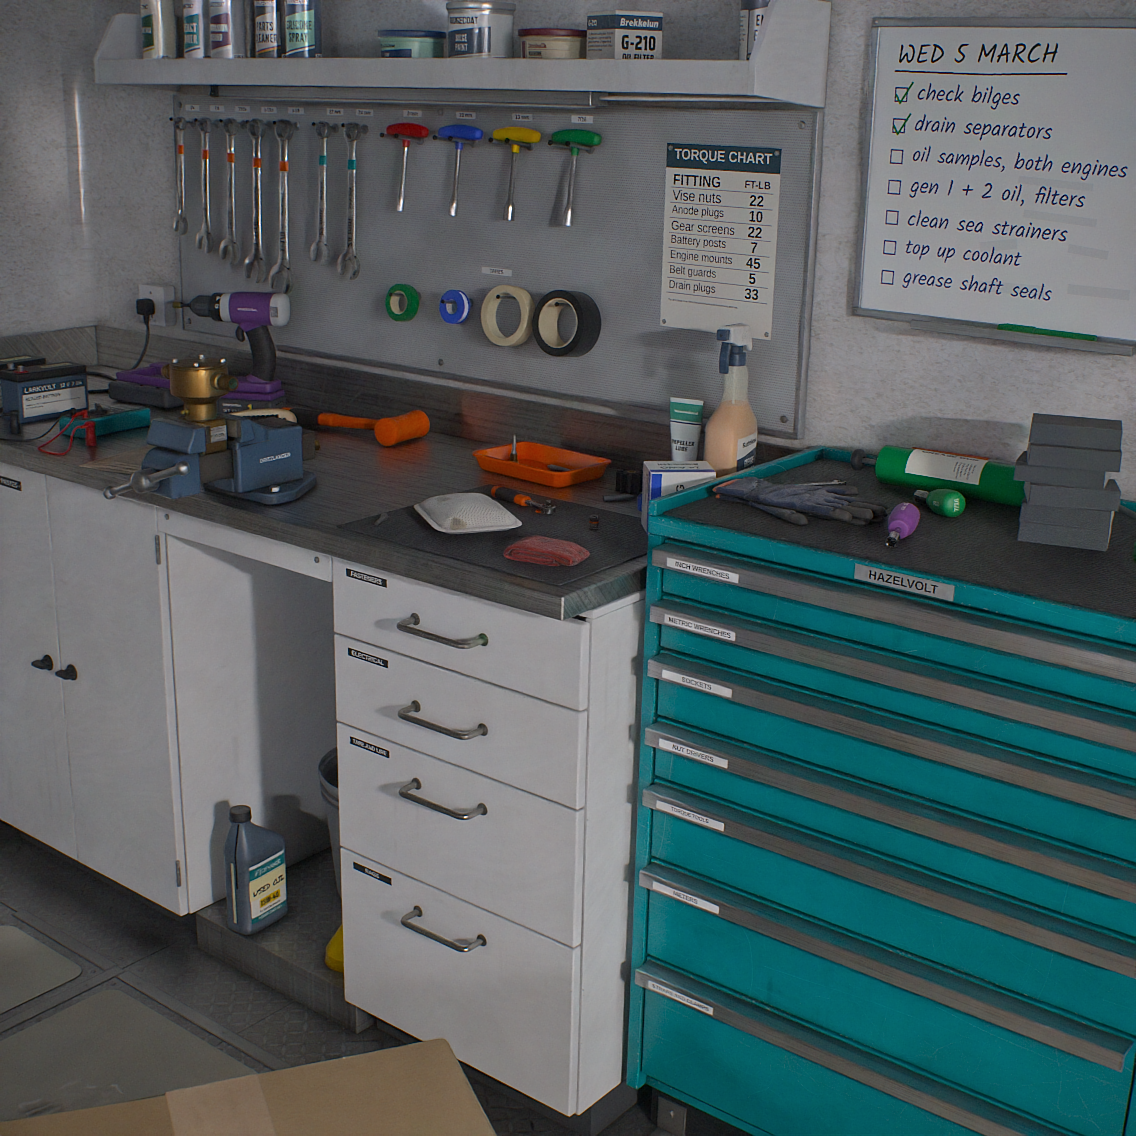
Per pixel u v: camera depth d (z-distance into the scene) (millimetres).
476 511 2208
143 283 3354
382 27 2760
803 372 2361
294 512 2322
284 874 2758
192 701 2686
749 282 2382
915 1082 1960
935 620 1783
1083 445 1899
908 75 2158
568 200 2524
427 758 2258
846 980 2019
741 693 1980
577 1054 2223
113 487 2304
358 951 2464
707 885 2121
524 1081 2285
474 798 2214
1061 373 2126
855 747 1931
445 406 2847
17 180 3258
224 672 2732
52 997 2640
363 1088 1593
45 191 3317
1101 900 1766
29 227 3305
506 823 2185
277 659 2829
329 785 2744
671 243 2456
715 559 1974
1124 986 1771
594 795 2115
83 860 2939
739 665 2014
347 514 2317
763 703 1962
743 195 2354
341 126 2772
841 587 1873
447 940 2261
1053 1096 1862
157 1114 1542
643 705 2126
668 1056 2251
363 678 2307
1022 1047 1874
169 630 2617
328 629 2918
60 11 3253
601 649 2056
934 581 1803
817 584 1882
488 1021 2305
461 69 2409
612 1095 2344
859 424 2341
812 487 2107
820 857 1960
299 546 2263
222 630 2709
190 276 3219
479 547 2156
